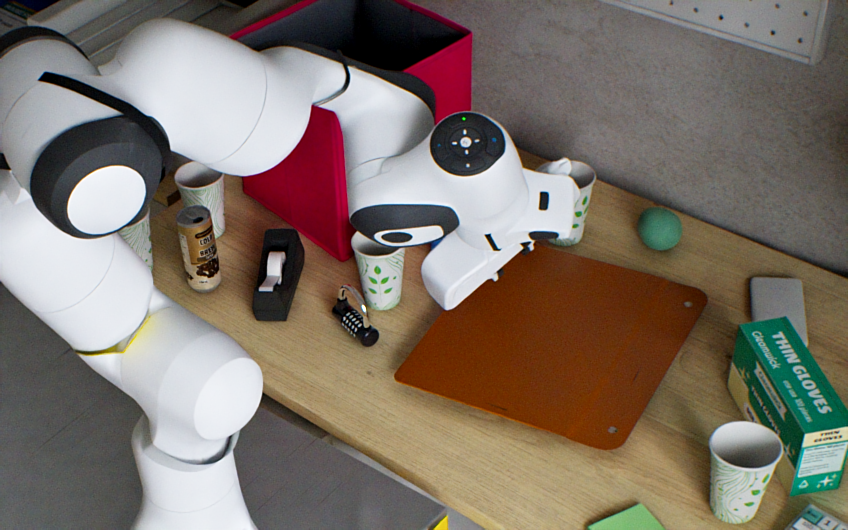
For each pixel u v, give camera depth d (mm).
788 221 1899
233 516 1514
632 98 1978
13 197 1124
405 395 1792
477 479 1666
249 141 1140
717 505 1558
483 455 1694
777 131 1826
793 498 1580
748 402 1658
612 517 1582
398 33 2055
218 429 1306
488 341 1806
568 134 2114
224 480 1471
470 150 1253
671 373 1756
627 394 1705
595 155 2098
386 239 1347
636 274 1866
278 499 1660
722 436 1540
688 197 2008
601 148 2080
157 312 1343
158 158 1069
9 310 2007
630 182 2076
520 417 1696
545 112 2124
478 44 2146
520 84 2129
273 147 1159
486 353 1790
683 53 1866
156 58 1075
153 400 1321
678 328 1780
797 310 1787
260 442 1736
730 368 1700
